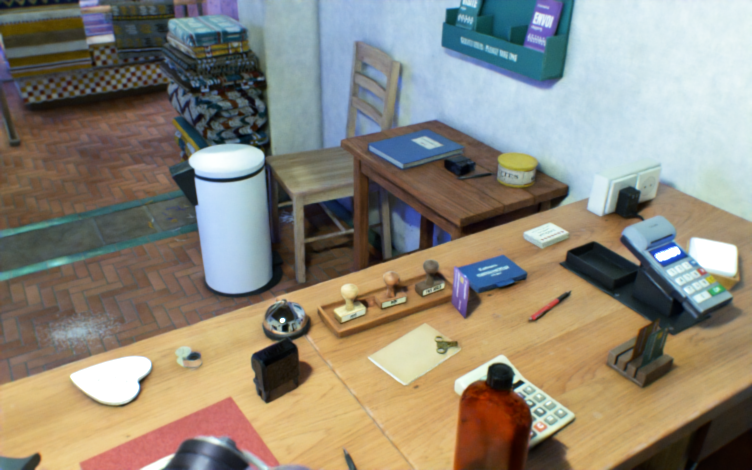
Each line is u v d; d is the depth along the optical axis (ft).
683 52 5.424
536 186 6.815
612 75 6.092
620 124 6.155
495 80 7.496
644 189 5.209
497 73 7.438
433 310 4.048
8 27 13.610
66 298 9.329
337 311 3.903
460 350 3.718
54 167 13.298
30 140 14.574
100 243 10.664
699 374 3.551
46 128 15.222
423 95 8.806
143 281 9.707
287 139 11.511
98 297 9.349
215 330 3.867
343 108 10.876
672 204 5.313
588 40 6.226
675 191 5.523
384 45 9.319
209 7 24.906
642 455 3.142
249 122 10.749
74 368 3.574
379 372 3.555
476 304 4.104
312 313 4.016
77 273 9.889
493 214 6.416
